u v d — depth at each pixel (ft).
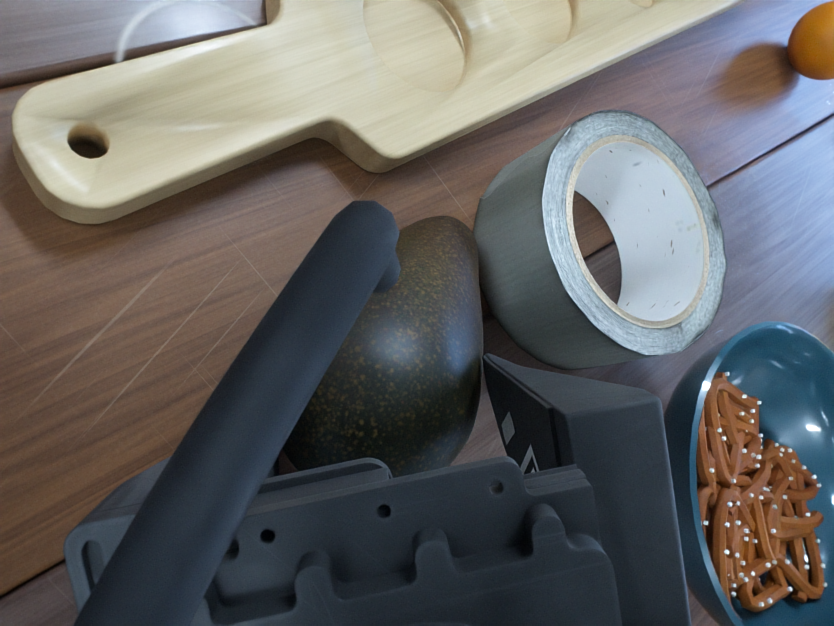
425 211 0.907
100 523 0.399
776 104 1.428
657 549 0.457
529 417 0.527
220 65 0.733
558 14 1.075
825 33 1.372
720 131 1.301
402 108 0.848
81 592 0.402
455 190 0.941
